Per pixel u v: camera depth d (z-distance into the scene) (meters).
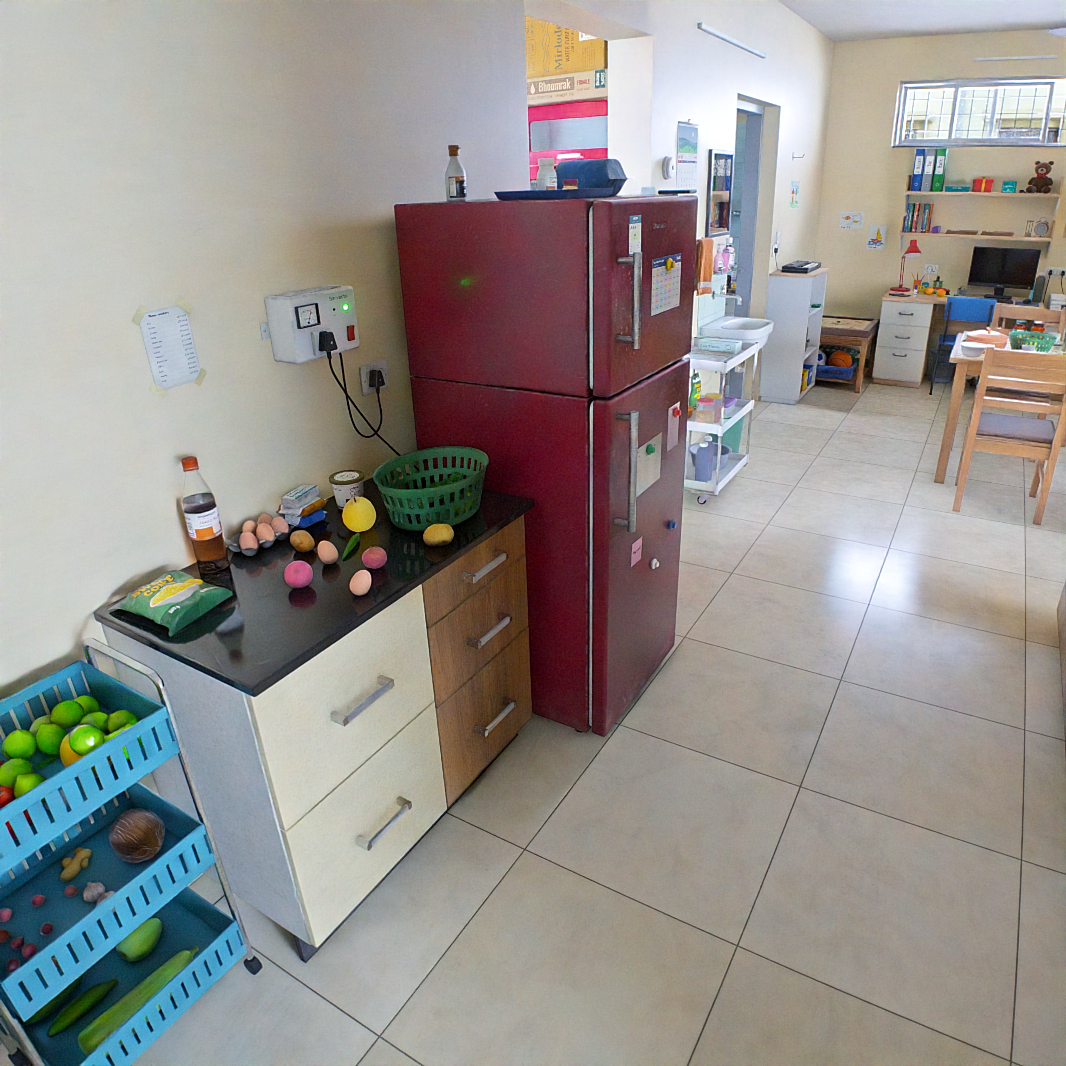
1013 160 5.687
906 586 3.230
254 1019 1.591
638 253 1.739
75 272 1.391
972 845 1.953
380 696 1.612
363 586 1.568
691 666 2.758
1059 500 4.020
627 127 3.445
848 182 6.382
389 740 1.740
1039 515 3.716
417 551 1.773
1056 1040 1.466
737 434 4.731
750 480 4.421
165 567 1.696
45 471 1.419
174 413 1.639
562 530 2.126
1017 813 2.043
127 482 1.575
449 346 2.088
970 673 2.645
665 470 2.343
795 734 2.397
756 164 5.242
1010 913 1.755
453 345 2.079
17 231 1.286
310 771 1.519
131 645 1.534
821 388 6.288
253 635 1.457
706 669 2.738
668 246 2.023
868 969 1.651
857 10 4.842
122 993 1.539
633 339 1.828
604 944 1.746
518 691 2.253
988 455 4.700
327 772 1.565
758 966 1.676
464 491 1.861
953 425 4.136
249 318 1.759
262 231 1.738
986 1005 1.551
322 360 1.984
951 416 4.124
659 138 3.484
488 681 2.083
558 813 2.131
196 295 1.626
